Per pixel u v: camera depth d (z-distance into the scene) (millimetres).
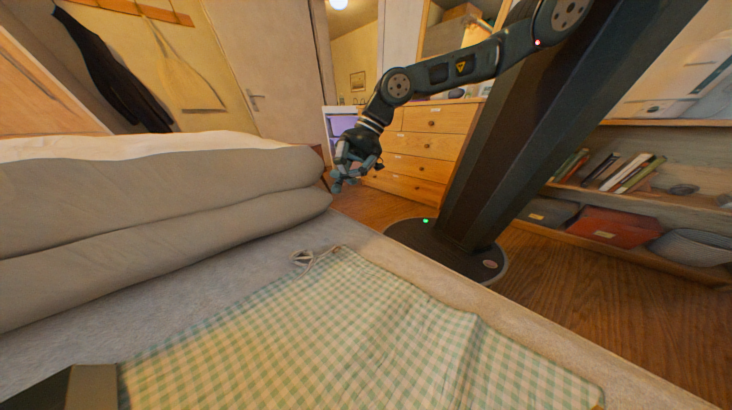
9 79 815
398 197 1718
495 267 635
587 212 990
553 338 197
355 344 185
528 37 272
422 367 172
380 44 1427
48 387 134
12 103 848
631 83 325
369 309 224
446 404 145
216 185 258
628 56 277
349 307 229
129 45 1275
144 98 1420
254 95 1696
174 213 248
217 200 274
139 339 200
